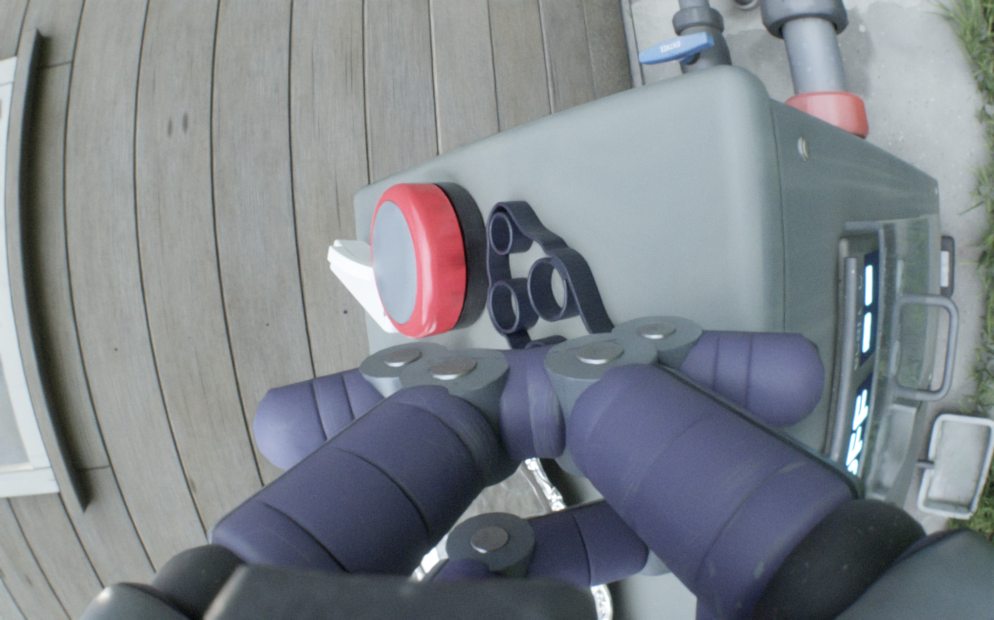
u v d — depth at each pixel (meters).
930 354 0.453
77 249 0.487
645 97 0.162
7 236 0.395
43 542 0.426
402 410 0.076
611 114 0.177
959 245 0.502
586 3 0.937
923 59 0.486
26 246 0.428
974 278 0.483
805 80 0.311
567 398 0.083
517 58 0.854
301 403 0.090
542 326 0.234
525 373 0.088
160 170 0.550
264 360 0.654
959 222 0.497
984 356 0.471
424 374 0.091
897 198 0.280
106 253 0.514
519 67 0.858
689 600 0.168
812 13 0.282
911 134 0.543
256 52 0.606
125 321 0.536
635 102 0.166
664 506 0.054
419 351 0.104
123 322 0.534
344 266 0.328
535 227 0.218
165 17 0.516
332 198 0.697
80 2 0.424
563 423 0.085
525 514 0.271
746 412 0.063
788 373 0.078
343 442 0.068
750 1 0.719
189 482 0.590
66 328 0.481
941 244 0.498
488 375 0.087
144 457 0.550
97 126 0.485
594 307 0.193
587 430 0.074
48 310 0.462
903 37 0.504
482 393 0.083
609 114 0.178
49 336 0.464
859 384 0.216
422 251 0.244
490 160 0.251
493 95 0.831
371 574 0.052
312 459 0.065
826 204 0.182
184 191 0.574
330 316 0.708
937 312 0.489
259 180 0.634
